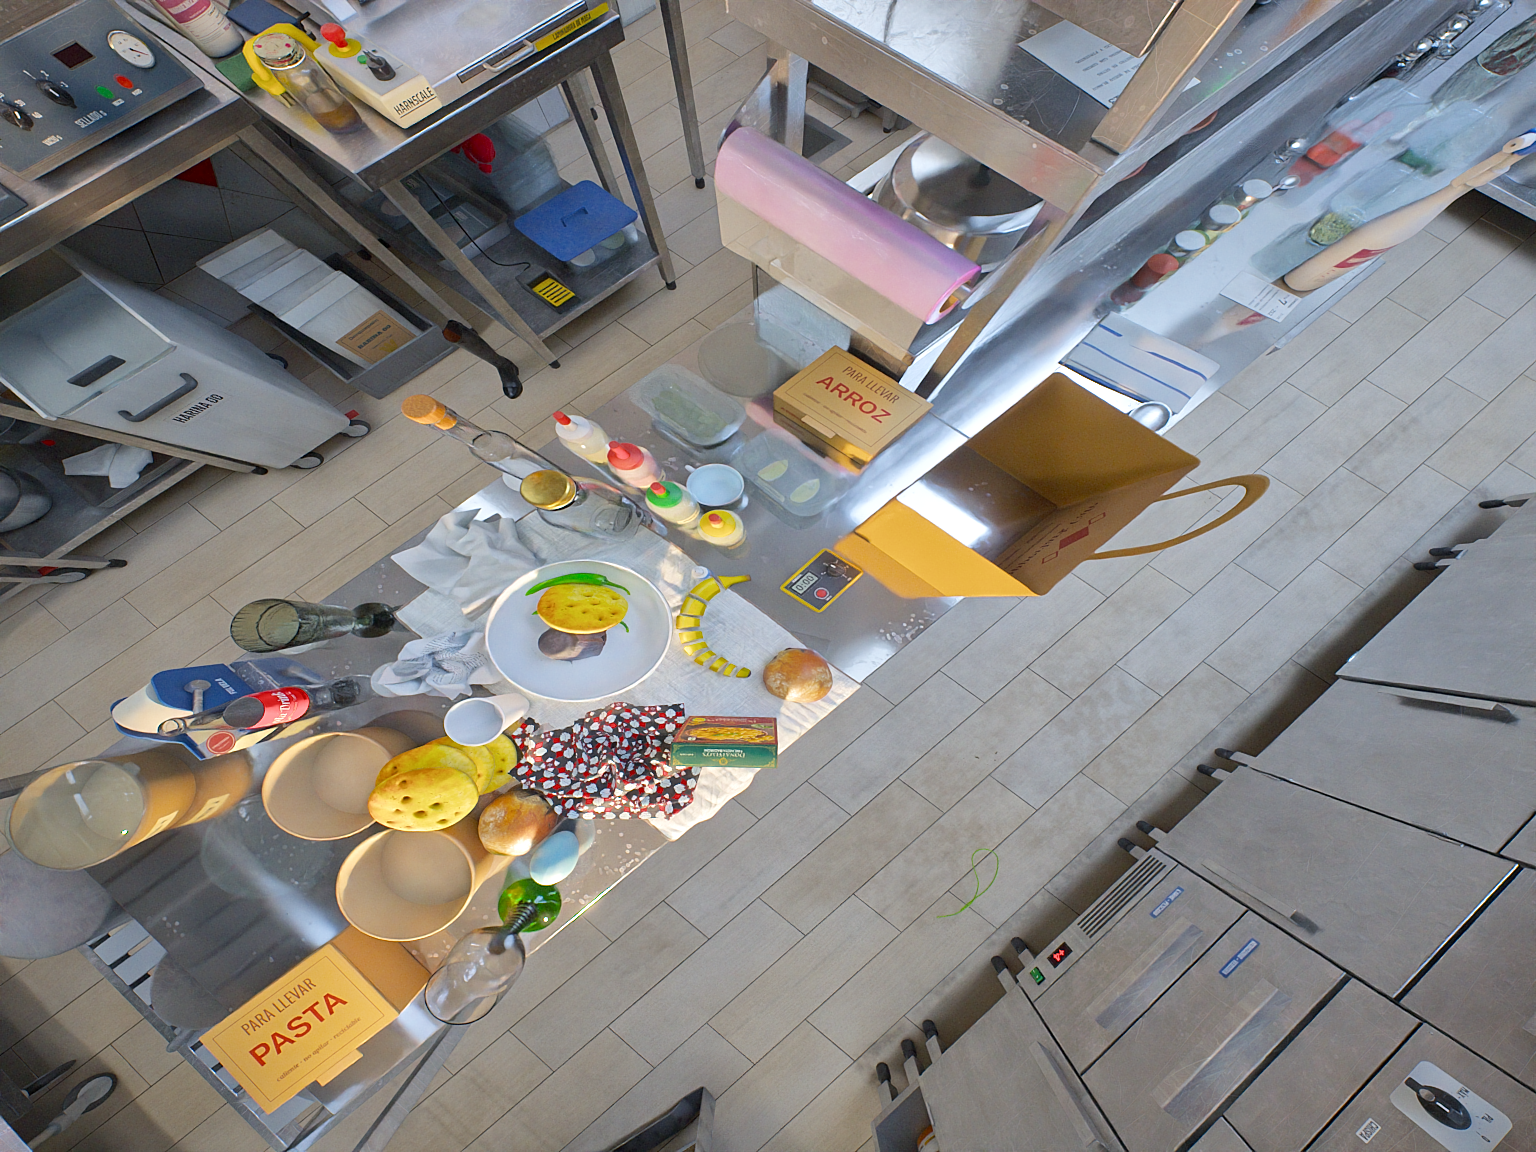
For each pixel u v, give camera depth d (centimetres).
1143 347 78.9
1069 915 143.8
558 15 90.0
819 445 77.0
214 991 64.1
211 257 140.6
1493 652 115.7
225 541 163.8
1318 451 168.6
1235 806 127.2
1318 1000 87.5
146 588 161.1
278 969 64.5
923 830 147.9
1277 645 157.2
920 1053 137.8
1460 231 183.6
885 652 71.5
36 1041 138.7
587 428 60.6
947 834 147.7
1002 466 75.8
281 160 105.6
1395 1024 79.5
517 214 162.6
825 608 72.6
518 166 165.9
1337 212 83.7
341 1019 58.3
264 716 57.1
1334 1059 80.6
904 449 76.9
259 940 65.1
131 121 89.0
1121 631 158.1
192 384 114.1
